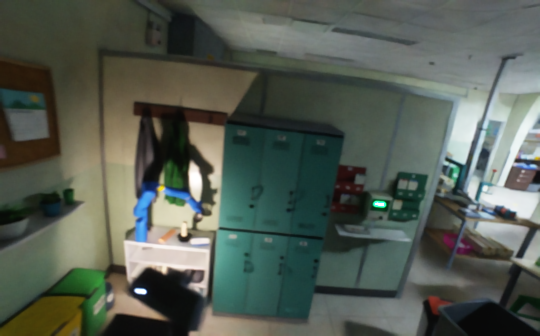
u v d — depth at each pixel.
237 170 2.094
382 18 2.783
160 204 2.643
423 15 2.445
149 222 2.697
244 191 2.146
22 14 1.633
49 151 1.789
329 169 2.111
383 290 3.009
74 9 1.926
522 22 2.530
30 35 1.652
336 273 2.927
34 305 1.821
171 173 2.395
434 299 2.316
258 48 6.670
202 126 2.435
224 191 2.142
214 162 2.534
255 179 2.119
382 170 2.599
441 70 5.721
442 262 3.865
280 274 2.380
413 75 7.702
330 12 2.891
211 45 4.855
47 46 1.736
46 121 1.727
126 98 2.347
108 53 2.226
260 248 2.296
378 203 2.556
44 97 1.710
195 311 0.615
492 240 3.909
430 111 2.446
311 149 2.061
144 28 2.981
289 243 2.293
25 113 1.595
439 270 3.658
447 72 5.833
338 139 2.044
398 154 2.557
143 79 2.305
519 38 2.949
